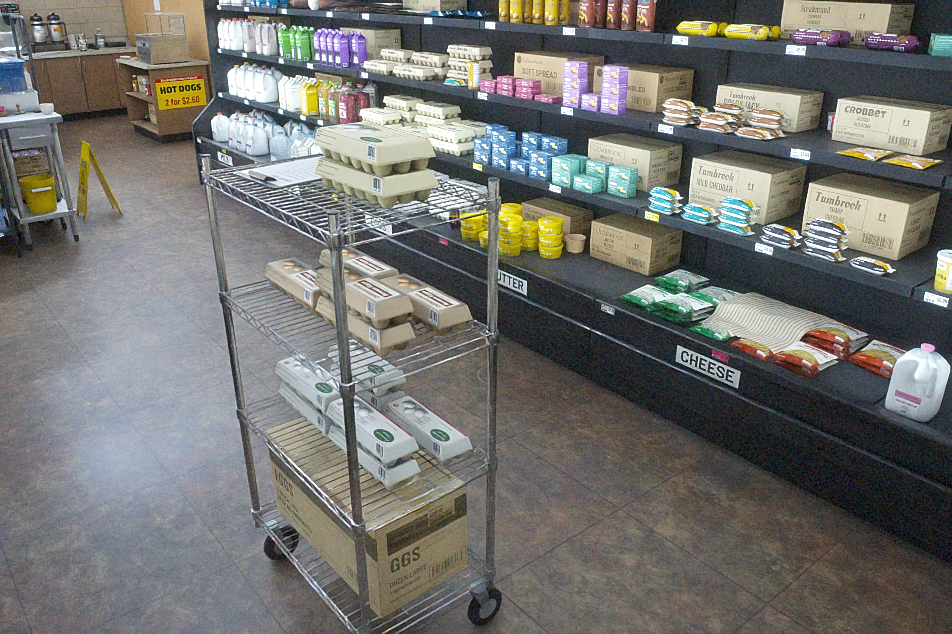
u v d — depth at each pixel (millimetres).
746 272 3722
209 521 2740
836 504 2806
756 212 3239
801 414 2793
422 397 3546
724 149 3640
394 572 2014
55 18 10056
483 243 4224
